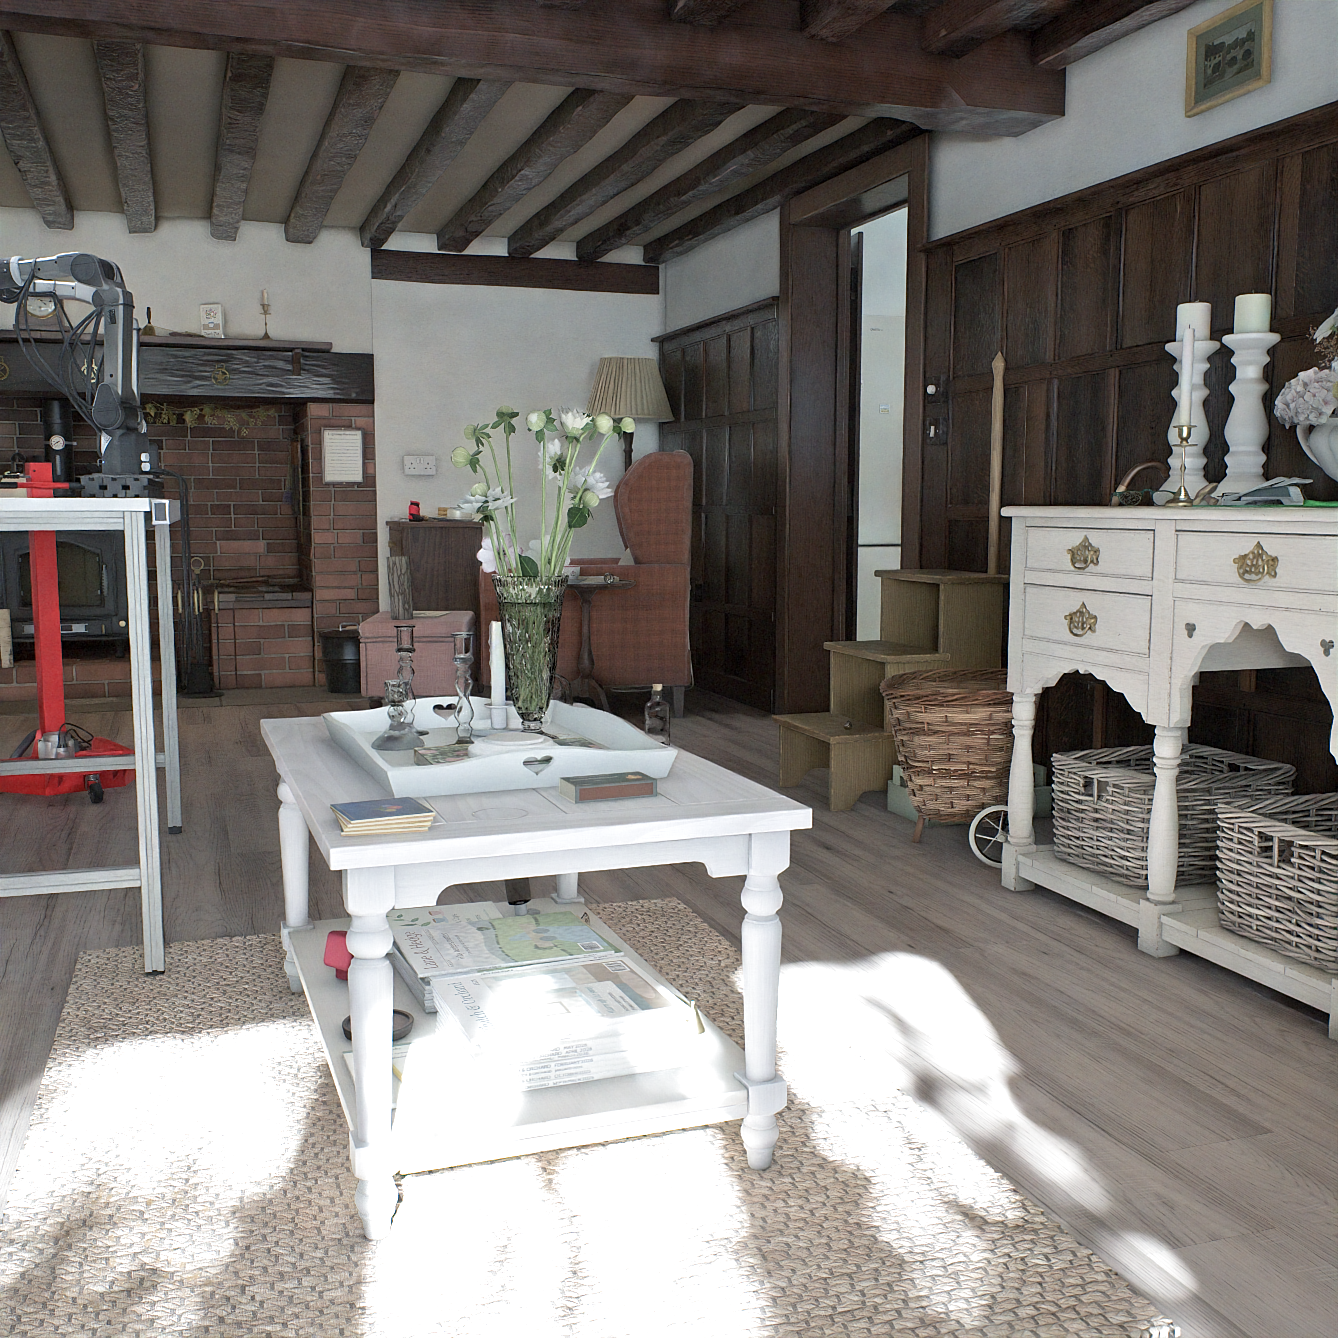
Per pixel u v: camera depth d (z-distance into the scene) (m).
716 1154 1.892
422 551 6.378
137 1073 2.160
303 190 5.525
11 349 6.114
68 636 6.523
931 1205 1.756
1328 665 2.305
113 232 6.219
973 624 4.127
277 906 3.093
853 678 4.426
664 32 3.481
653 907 3.039
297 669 6.736
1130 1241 1.694
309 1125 1.976
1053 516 2.982
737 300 6.167
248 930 2.920
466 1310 1.526
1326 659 2.308
